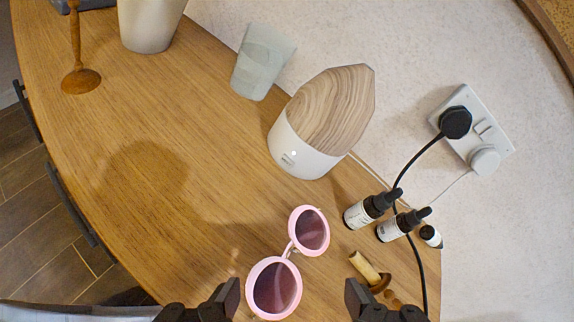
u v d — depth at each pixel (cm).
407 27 26.5
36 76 15.3
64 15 22.6
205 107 28.6
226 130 28.1
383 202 24.2
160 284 14.1
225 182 23.4
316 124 23.0
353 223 27.5
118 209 15.5
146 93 24.4
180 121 24.9
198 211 19.8
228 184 23.4
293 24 34.7
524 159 25.2
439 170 35.2
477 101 24.1
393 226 28.2
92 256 58.9
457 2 20.8
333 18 31.1
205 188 21.6
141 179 18.3
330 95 21.7
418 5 23.9
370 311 9.3
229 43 42.9
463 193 34.5
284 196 26.6
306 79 39.4
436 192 37.5
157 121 23.0
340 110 21.8
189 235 17.9
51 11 21.1
